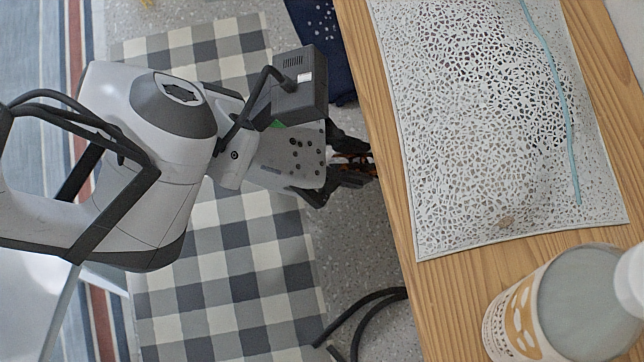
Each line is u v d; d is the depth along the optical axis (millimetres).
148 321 907
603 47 581
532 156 500
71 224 525
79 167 574
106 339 1756
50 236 503
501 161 493
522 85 510
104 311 1786
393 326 910
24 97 506
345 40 585
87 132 472
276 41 1072
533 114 505
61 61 2079
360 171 789
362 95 561
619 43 583
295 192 746
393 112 555
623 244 514
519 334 382
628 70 573
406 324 911
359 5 593
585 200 513
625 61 576
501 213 488
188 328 905
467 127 506
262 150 699
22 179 1927
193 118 551
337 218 966
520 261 509
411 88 562
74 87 2042
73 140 1975
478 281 504
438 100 532
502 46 547
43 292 909
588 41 583
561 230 515
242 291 925
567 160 514
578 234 517
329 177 758
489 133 499
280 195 978
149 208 553
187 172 558
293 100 594
